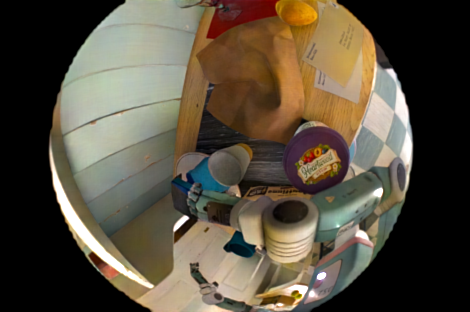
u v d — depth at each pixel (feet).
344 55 0.675
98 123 0.748
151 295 2.390
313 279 0.808
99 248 0.267
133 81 0.873
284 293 2.787
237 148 1.122
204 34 1.083
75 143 0.595
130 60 0.753
